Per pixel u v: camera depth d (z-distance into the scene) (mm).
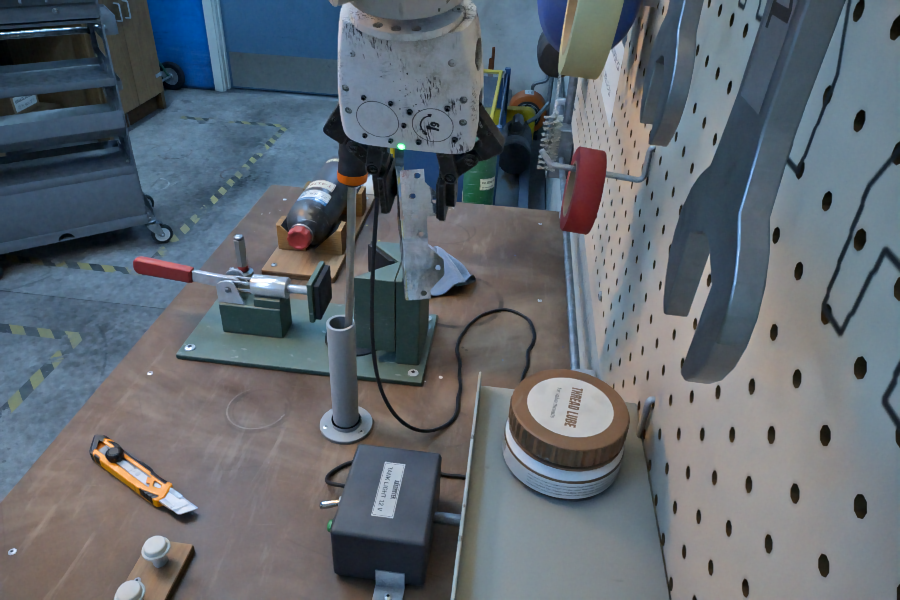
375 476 682
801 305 211
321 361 938
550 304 1101
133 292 2624
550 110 2377
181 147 3924
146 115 4360
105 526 703
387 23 402
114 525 705
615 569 322
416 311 885
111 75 2553
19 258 2799
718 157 157
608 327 562
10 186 2501
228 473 771
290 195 1408
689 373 158
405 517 641
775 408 222
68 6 2314
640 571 322
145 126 4193
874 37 184
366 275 869
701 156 340
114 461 758
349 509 646
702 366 150
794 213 223
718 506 265
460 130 459
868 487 164
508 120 2279
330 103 4751
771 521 216
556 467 343
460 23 412
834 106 203
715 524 266
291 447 810
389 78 433
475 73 434
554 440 338
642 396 414
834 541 177
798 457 202
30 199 2562
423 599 650
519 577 316
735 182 143
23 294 2578
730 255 141
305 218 1126
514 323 1051
